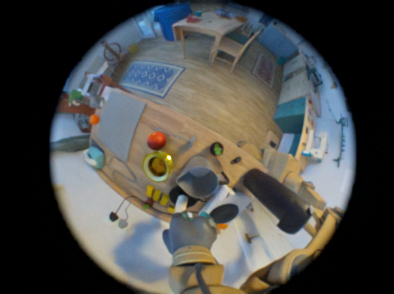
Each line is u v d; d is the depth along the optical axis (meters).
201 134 0.334
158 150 0.274
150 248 0.181
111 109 0.253
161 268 0.109
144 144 0.322
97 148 0.282
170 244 0.081
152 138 0.254
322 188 0.298
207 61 0.952
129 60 0.717
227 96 1.120
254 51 0.862
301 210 0.086
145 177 0.352
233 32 0.422
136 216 0.294
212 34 0.345
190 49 0.851
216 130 1.216
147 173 0.249
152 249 0.181
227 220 0.352
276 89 1.105
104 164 0.317
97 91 0.658
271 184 0.219
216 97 1.115
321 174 0.374
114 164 0.325
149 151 0.330
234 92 1.110
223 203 0.336
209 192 0.242
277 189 0.188
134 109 0.275
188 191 0.235
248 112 1.189
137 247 0.149
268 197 0.200
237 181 0.388
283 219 0.119
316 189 0.383
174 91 1.050
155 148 0.266
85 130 0.327
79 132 0.271
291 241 0.301
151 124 0.309
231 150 0.355
